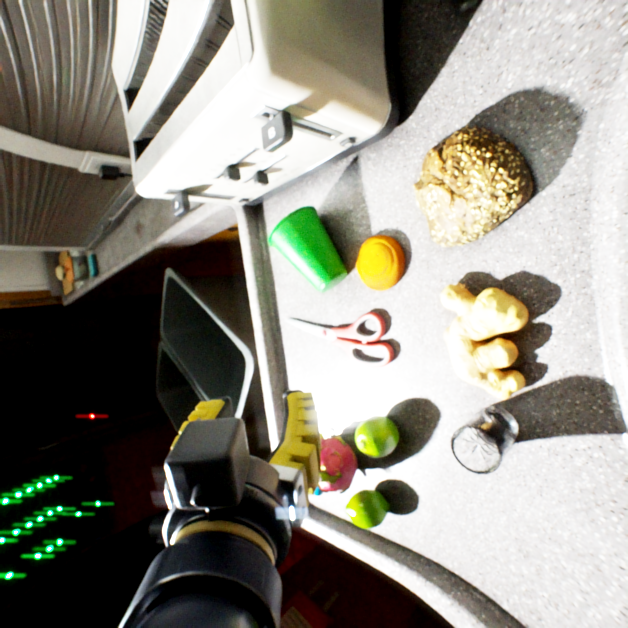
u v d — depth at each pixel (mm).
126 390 4660
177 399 1298
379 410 474
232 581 94
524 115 304
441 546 430
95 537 2306
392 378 451
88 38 473
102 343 5220
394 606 1357
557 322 306
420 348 415
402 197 403
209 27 292
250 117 304
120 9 390
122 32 402
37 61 512
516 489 353
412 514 457
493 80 318
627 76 273
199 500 103
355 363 494
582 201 284
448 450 406
